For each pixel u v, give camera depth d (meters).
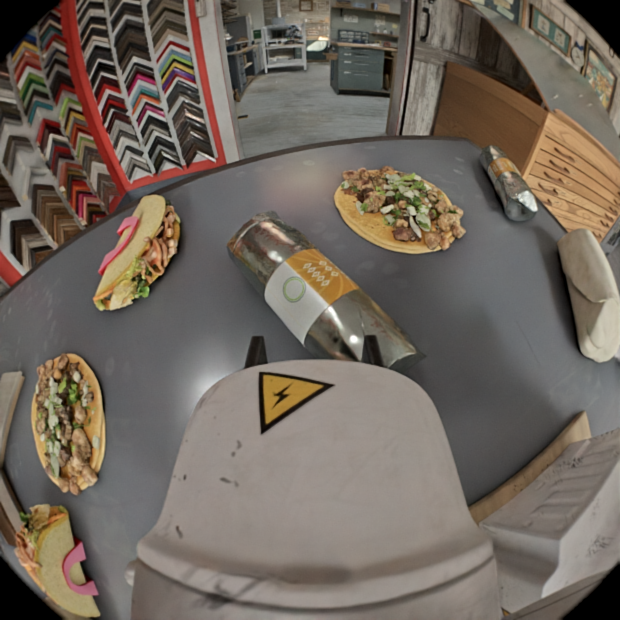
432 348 0.167
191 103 1.146
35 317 0.185
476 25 0.560
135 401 0.150
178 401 0.151
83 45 0.383
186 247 0.217
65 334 0.175
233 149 1.512
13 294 0.208
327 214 0.231
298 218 0.229
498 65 0.783
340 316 0.129
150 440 0.137
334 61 2.601
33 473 0.097
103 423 0.137
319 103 2.650
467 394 0.149
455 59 0.845
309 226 0.224
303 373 0.060
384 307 0.183
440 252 0.209
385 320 0.130
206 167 1.618
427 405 0.060
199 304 0.187
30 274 0.224
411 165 0.282
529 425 0.132
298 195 0.247
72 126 0.773
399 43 0.934
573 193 0.696
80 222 1.126
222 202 0.247
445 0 0.461
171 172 1.588
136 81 0.860
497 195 0.262
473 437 0.134
